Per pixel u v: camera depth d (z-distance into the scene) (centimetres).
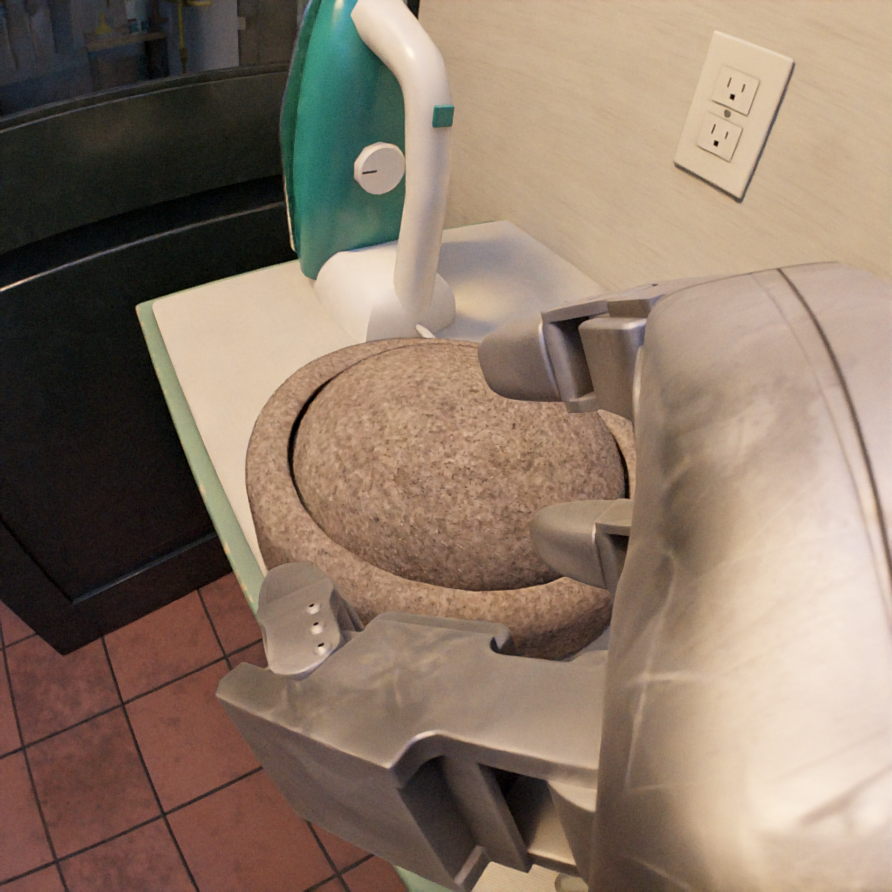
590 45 41.9
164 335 40.2
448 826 5.5
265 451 25.3
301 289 45.8
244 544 30.3
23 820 75.8
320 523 24.3
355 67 31.2
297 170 36.9
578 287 51.9
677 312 6.2
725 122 34.9
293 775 6.5
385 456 22.7
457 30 54.3
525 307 47.9
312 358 39.9
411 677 6.1
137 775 87.8
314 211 38.3
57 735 88.7
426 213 33.7
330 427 24.3
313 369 29.4
